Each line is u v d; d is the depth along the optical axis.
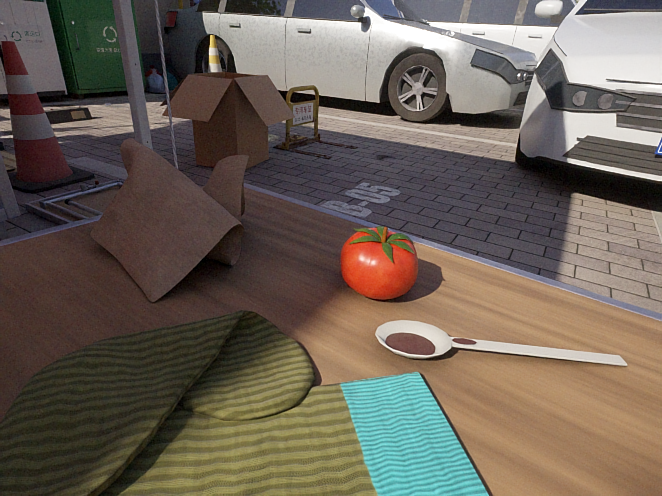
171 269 0.280
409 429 0.186
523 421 0.198
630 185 2.533
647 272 1.513
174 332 0.222
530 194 2.271
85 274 0.300
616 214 2.053
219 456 0.167
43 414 0.169
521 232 1.788
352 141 3.249
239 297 0.283
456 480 0.164
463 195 2.197
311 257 0.344
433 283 0.315
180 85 2.297
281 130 3.494
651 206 2.189
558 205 2.130
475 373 0.227
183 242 0.288
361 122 4.039
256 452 0.170
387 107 5.091
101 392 0.184
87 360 0.198
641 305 1.309
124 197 0.322
